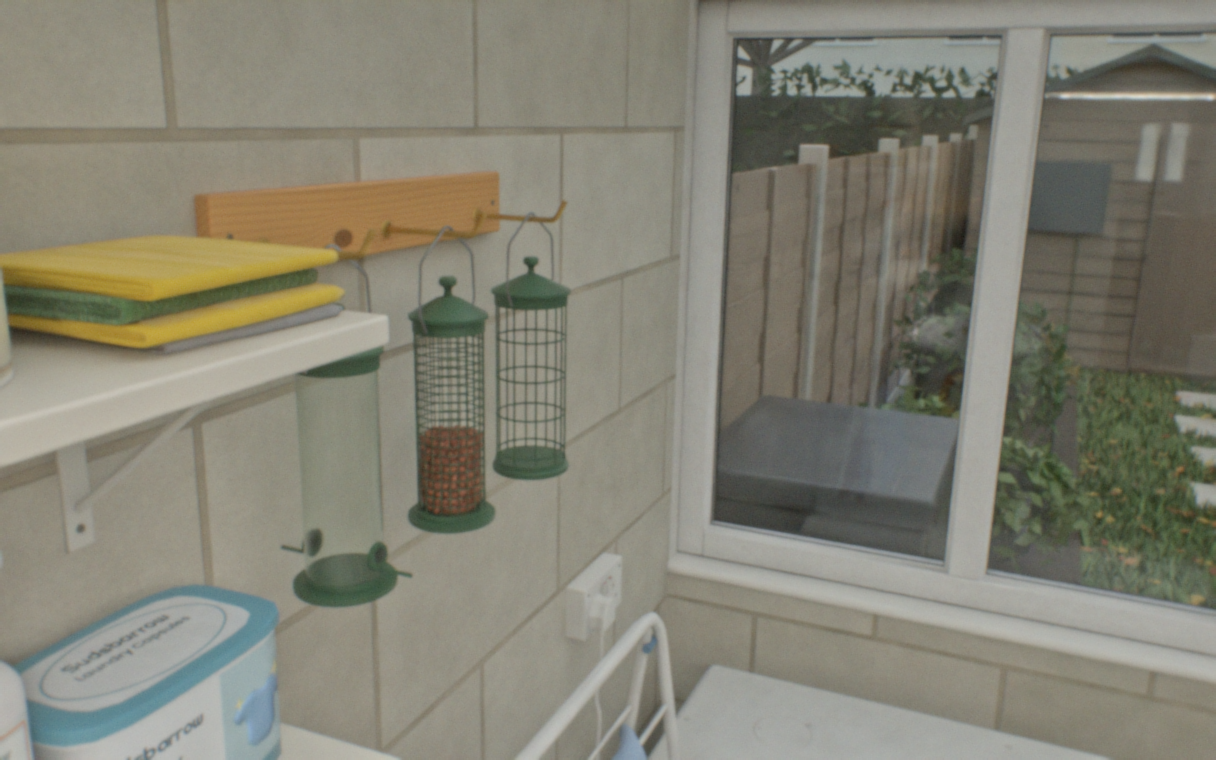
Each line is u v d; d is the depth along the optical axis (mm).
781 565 1994
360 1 973
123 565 794
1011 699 1825
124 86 744
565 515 1549
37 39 679
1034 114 1651
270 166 888
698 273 1931
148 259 612
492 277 1263
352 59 972
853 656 1927
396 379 1099
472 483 1041
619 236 1615
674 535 2056
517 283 1148
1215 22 1528
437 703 1262
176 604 748
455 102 1142
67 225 714
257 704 725
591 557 1664
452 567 1256
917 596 1900
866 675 1925
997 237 1710
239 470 897
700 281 1933
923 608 1864
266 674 733
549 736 1005
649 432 1848
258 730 730
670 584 2049
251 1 846
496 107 1224
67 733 596
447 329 983
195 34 797
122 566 793
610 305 1614
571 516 1571
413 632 1191
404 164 1067
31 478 712
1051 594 1805
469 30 1151
